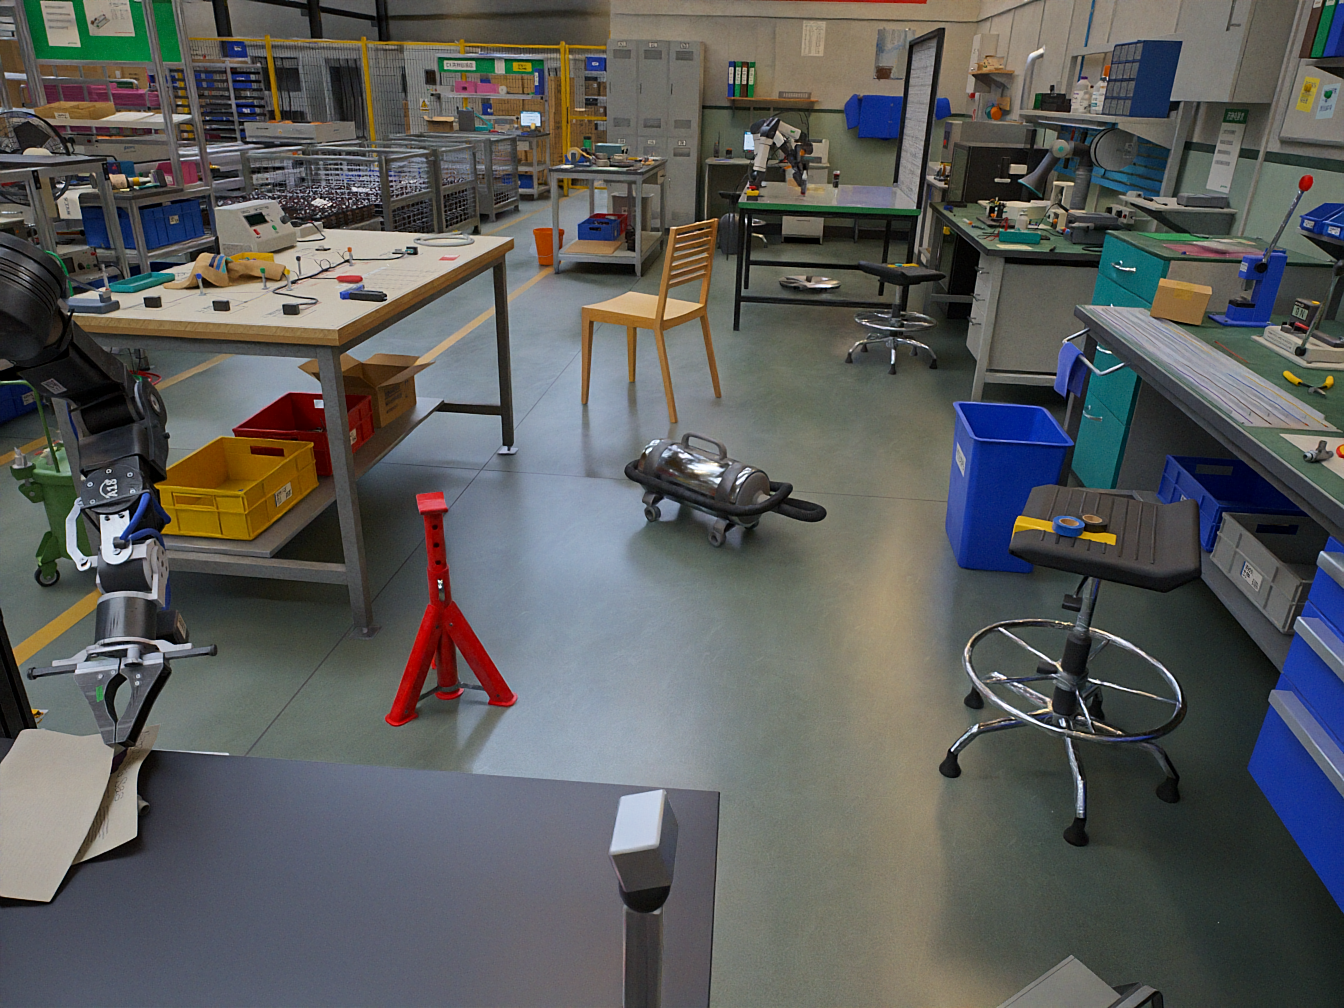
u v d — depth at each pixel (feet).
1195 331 8.508
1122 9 16.041
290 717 7.212
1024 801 6.571
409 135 34.567
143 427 3.567
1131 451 10.222
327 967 2.494
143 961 2.493
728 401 14.840
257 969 2.482
